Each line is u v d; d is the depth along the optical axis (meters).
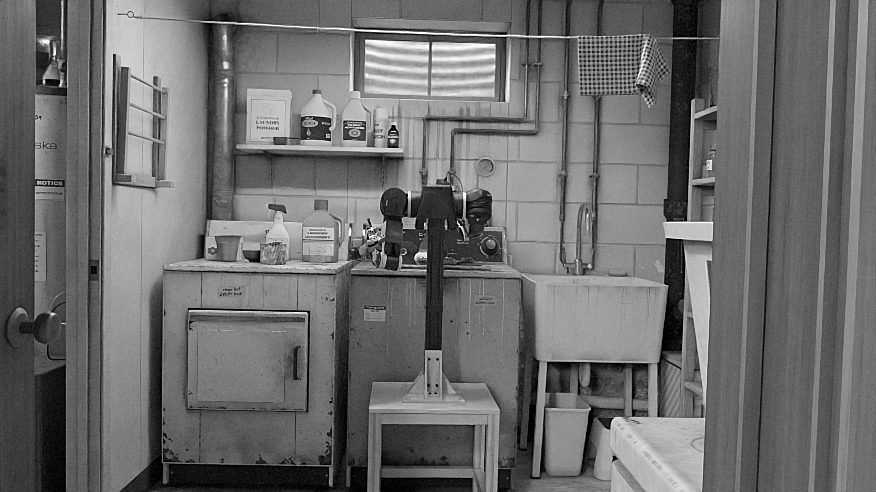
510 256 3.564
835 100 0.294
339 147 3.382
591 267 3.594
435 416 2.459
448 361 2.885
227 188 3.521
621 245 3.674
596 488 3.046
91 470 2.447
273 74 3.596
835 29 0.293
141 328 2.794
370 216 3.633
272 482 2.923
